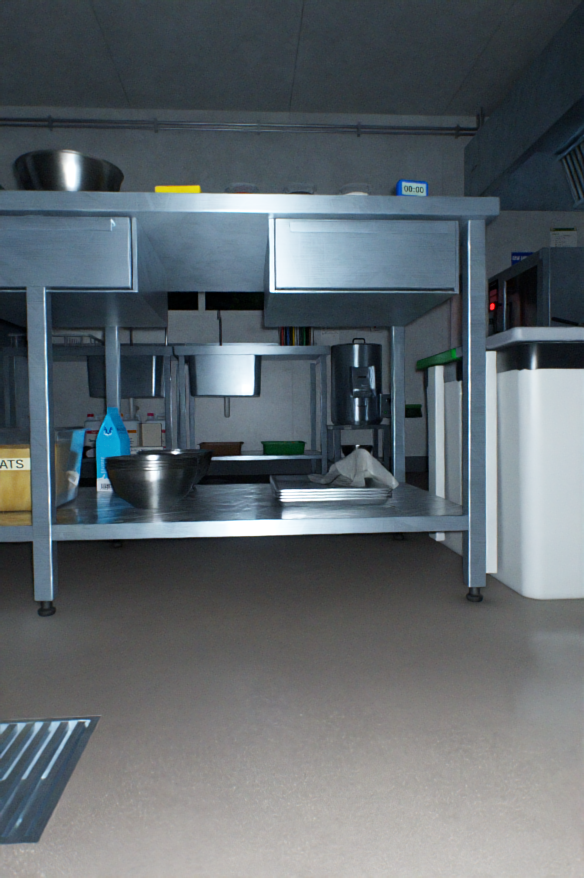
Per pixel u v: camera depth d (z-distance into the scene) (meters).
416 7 3.343
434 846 0.592
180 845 0.597
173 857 0.581
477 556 1.359
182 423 3.796
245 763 0.738
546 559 1.365
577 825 0.620
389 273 1.317
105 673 1.005
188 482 1.512
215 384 3.870
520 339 1.326
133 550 1.950
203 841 0.603
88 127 4.344
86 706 0.890
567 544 1.366
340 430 4.538
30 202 1.239
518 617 1.259
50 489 1.292
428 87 4.157
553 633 1.165
